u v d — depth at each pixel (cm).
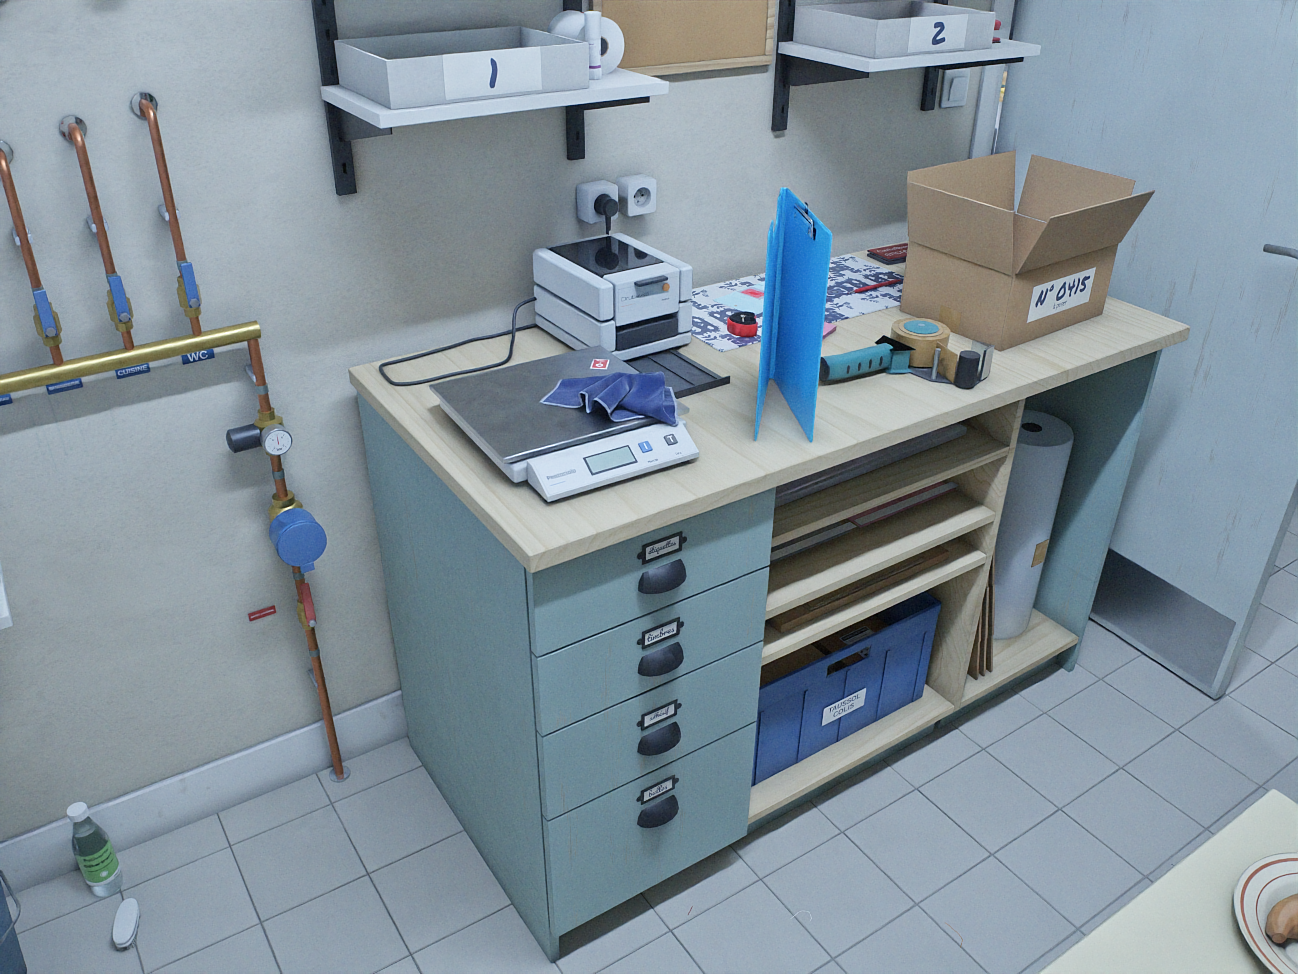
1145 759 220.6
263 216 162.4
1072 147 230.1
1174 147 209.4
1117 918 101.4
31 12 133.7
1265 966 96.5
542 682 143.9
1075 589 236.2
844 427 160.0
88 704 181.5
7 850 183.3
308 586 187.4
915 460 182.4
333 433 185.7
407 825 204.0
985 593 211.7
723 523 150.3
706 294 207.2
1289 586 274.7
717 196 210.0
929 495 196.3
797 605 172.3
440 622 175.6
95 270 152.1
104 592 174.4
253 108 154.6
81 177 145.7
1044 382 177.4
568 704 148.8
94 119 143.4
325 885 191.4
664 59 188.3
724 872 195.4
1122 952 98.1
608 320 173.4
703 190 207.5
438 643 180.4
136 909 182.0
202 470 174.9
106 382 159.9
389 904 188.2
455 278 185.8
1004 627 236.1
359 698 215.0
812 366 151.7
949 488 198.5
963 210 179.6
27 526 162.5
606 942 182.2
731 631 162.3
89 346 156.2
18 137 139.1
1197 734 227.0
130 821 194.9
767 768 199.7
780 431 158.7
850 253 231.2
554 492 139.0
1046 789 213.4
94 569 171.7
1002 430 187.7
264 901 188.1
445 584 167.0
